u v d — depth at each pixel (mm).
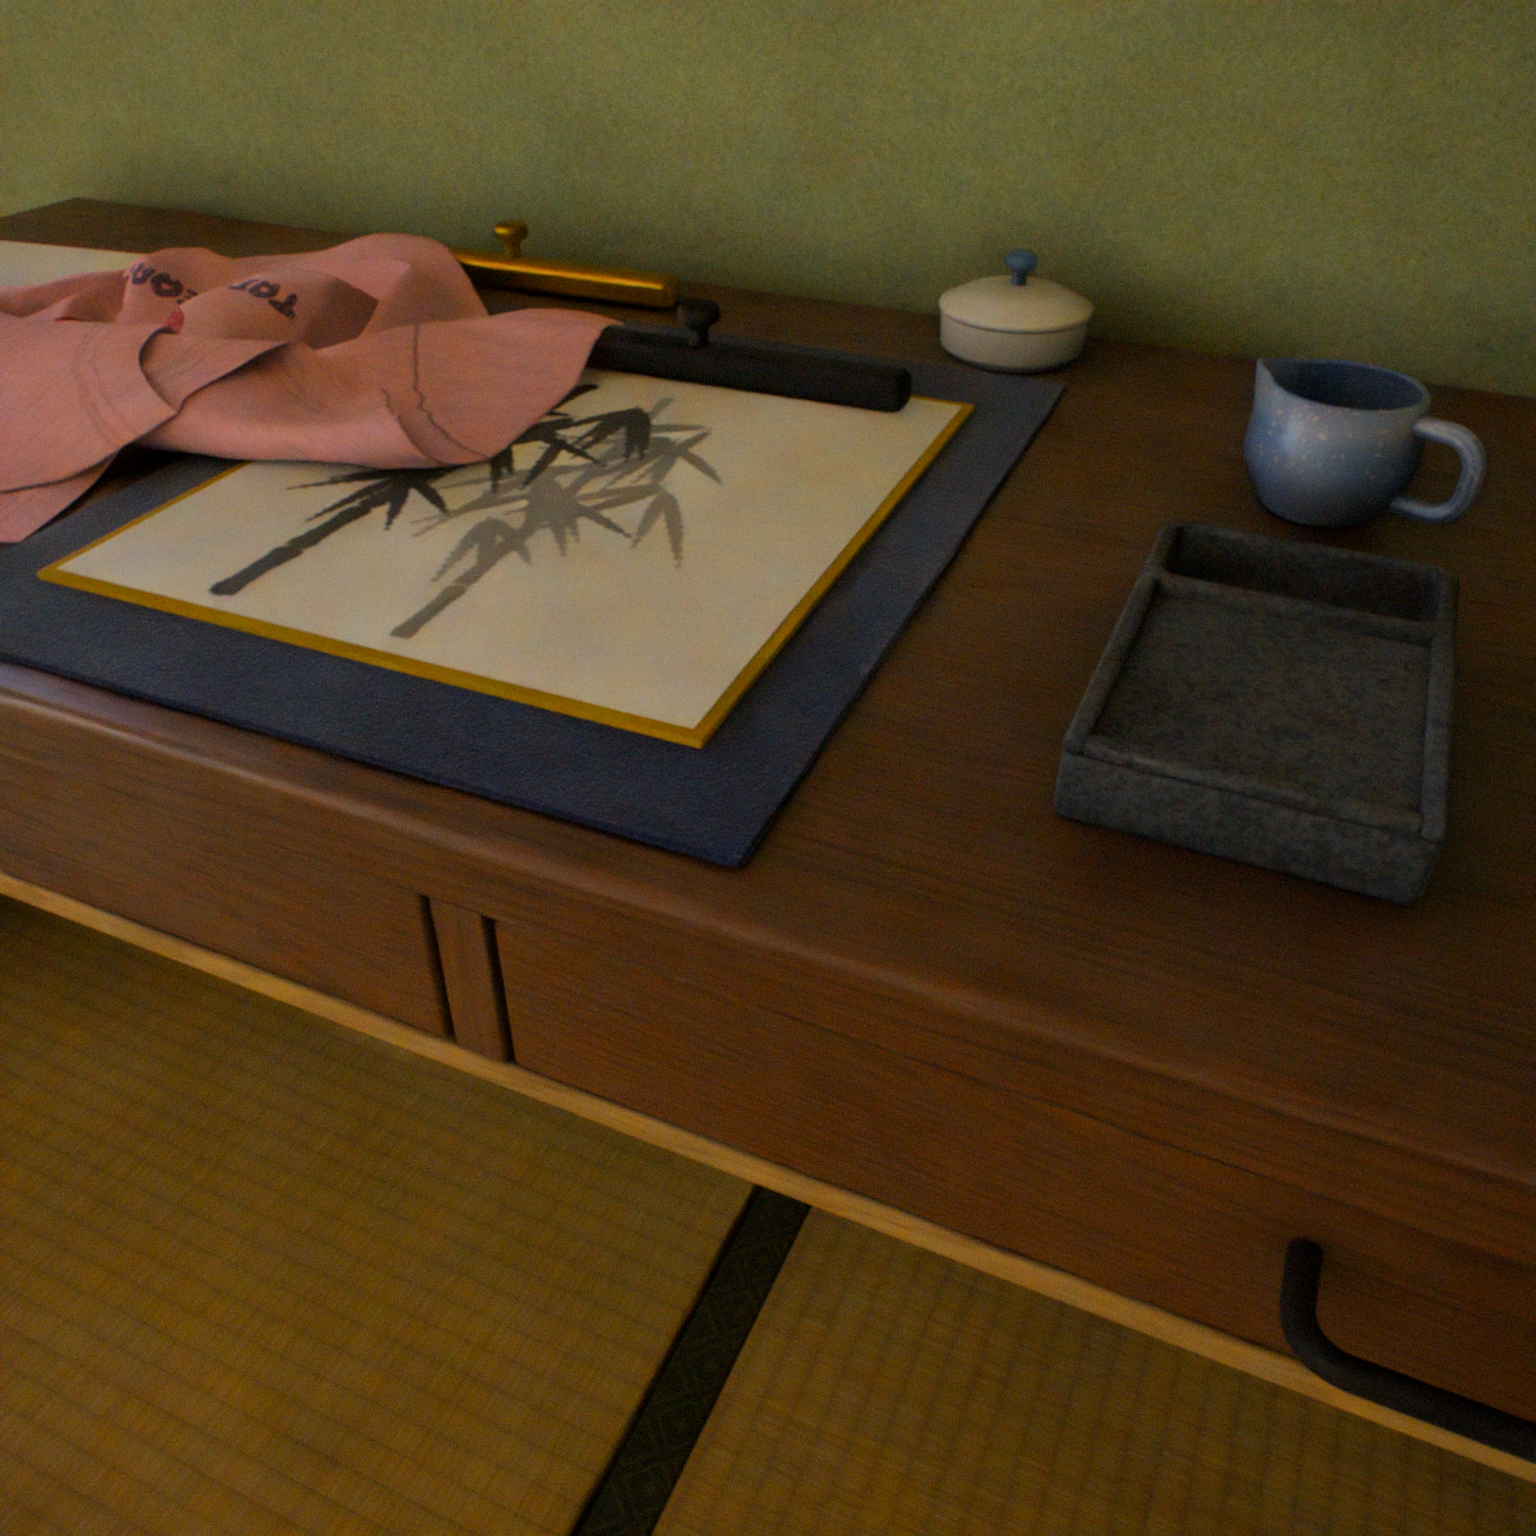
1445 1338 322
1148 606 399
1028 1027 295
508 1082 437
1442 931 315
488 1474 588
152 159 891
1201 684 364
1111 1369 628
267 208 873
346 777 364
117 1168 719
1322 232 625
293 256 772
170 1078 770
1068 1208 354
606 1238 685
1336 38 582
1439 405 595
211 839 432
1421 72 576
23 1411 610
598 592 437
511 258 722
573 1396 617
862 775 365
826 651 413
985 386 604
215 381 543
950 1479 587
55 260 765
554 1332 643
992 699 397
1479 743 379
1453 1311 316
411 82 780
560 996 398
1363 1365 297
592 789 355
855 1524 571
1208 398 601
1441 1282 312
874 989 308
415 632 416
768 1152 397
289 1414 609
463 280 713
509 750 369
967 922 317
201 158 873
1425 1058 283
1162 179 641
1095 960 307
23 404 535
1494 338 619
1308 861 325
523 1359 631
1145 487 522
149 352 555
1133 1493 582
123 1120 745
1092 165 651
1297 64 593
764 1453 596
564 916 342
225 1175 716
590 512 487
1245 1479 587
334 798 359
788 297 723
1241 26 594
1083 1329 645
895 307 732
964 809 353
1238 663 373
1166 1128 293
